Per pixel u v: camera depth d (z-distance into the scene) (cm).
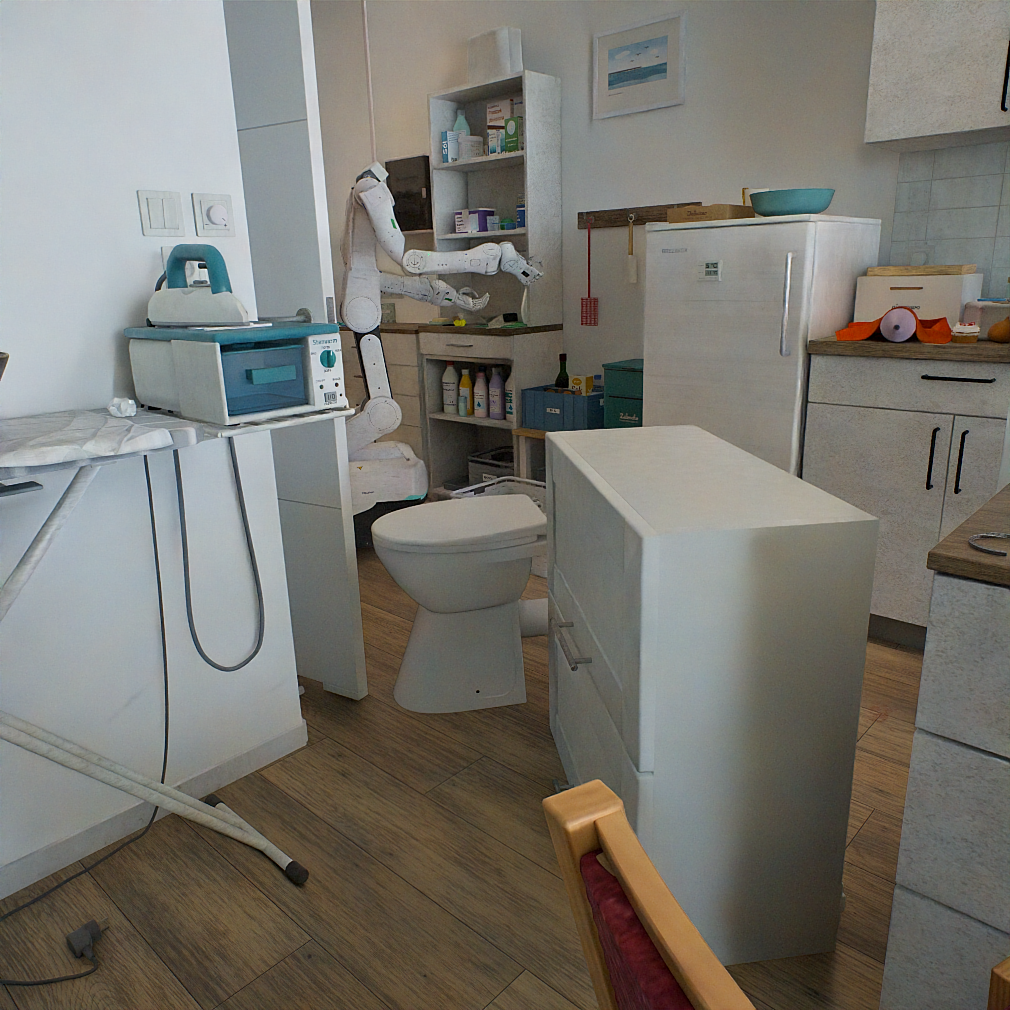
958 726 93.3
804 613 117.2
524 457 352.8
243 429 128.3
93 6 139.7
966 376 209.5
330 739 201.8
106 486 154.8
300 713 198.1
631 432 180.0
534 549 201.8
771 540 113.3
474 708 213.2
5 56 131.6
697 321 256.2
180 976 134.3
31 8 133.1
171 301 139.7
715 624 115.8
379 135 425.2
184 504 167.0
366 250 318.4
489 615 210.1
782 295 235.8
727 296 247.5
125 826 168.1
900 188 263.3
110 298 149.7
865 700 212.7
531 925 142.7
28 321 140.4
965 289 234.4
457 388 391.3
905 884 102.1
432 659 209.6
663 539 111.1
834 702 122.0
